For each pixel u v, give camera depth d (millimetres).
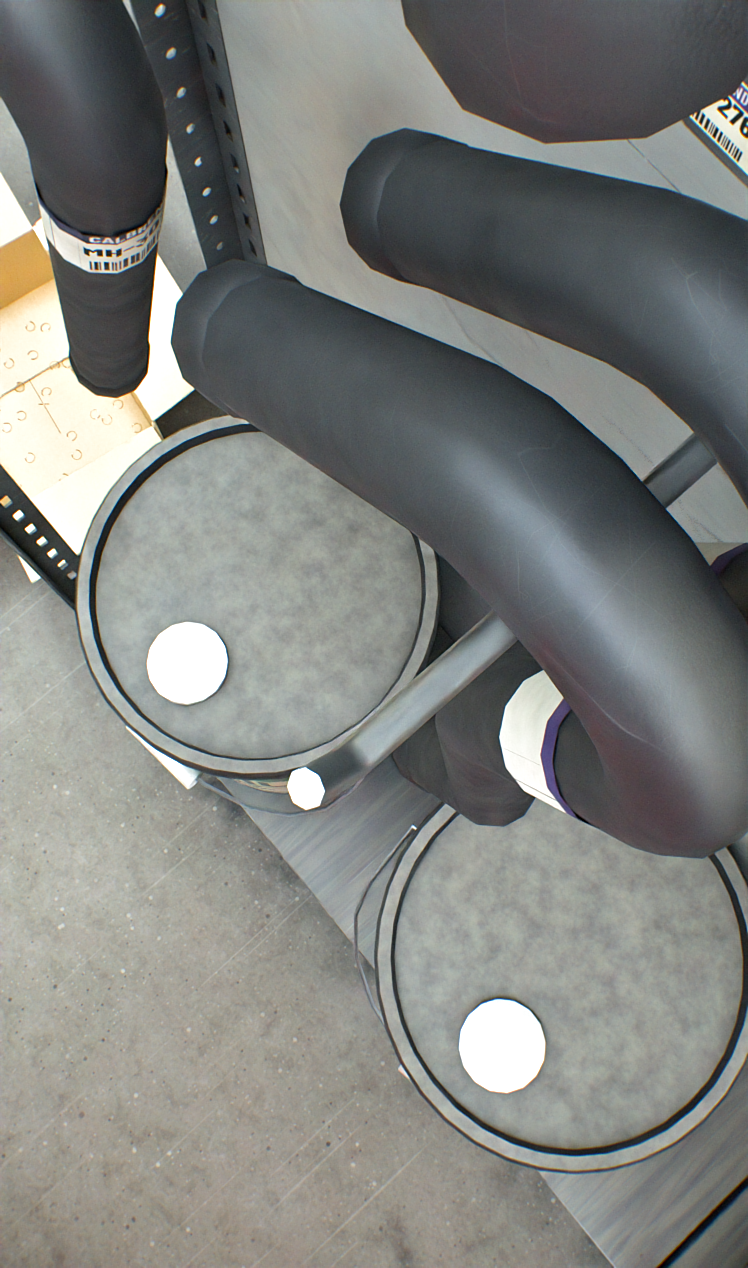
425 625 1057
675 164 472
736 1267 1287
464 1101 985
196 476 1100
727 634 283
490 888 1021
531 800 626
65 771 1504
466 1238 1387
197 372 411
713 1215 1310
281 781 1196
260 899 1470
